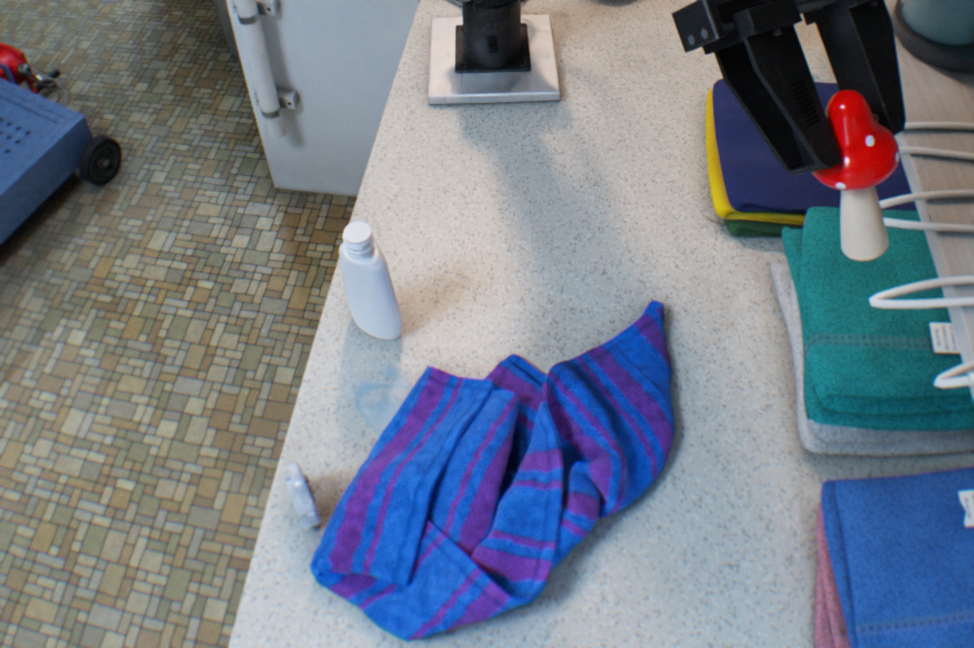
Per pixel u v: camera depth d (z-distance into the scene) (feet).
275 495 1.903
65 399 4.754
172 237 5.937
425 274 2.510
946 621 1.456
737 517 1.881
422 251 2.582
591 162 2.914
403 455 1.948
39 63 7.527
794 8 1.297
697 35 1.261
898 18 2.289
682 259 2.570
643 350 2.234
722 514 1.890
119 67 7.525
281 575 1.732
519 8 3.164
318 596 1.697
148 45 7.810
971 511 1.662
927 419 1.851
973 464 1.951
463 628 1.654
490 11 3.071
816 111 1.279
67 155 6.010
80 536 4.026
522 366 2.238
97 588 3.789
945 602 1.491
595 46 3.446
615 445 1.921
